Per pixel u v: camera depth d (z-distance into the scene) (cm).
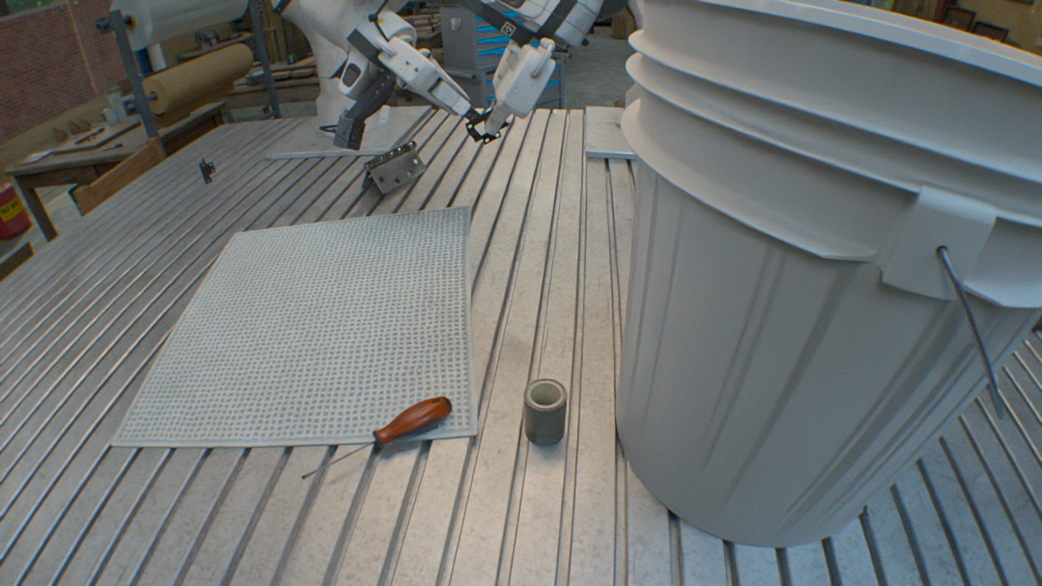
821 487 25.3
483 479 38.6
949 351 16.9
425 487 38.0
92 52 798.8
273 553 32.7
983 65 10.1
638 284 31.0
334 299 58.1
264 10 623.4
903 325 16.9
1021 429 36.6
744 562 31.3
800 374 21.1
